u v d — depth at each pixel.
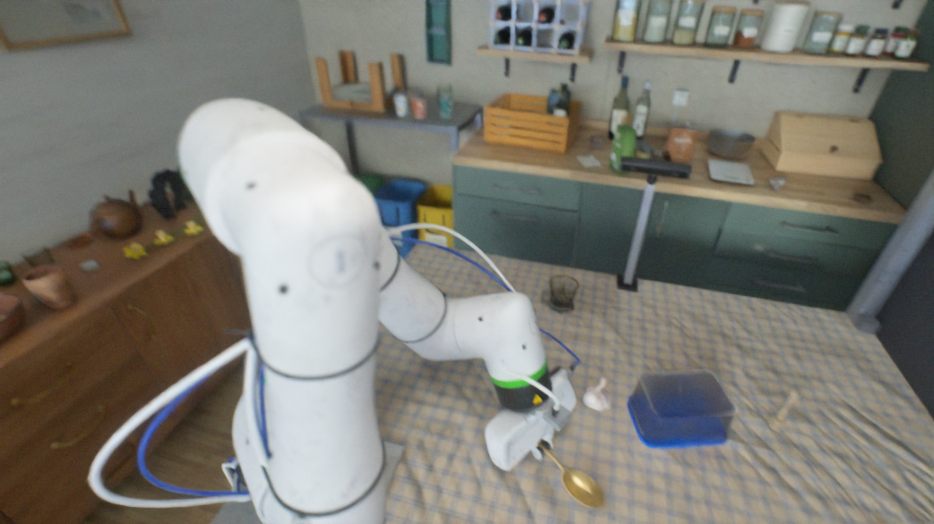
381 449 0.487
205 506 1.577
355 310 0.347
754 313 1.201
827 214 1.739
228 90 2.106
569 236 2.108
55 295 1.222
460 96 2.492
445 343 0.727
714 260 1.971
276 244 0.298
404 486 0.785
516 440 0.761
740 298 1.254
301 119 2.320
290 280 0.311
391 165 2.855
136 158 1.743
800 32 1.925
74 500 1.316
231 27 2.063
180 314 1.556
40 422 1.196
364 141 2.815
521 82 2.361
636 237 1.195
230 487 1.635
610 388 0.979
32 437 1.183
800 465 0.835
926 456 0.858
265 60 2.296
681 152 1.979
